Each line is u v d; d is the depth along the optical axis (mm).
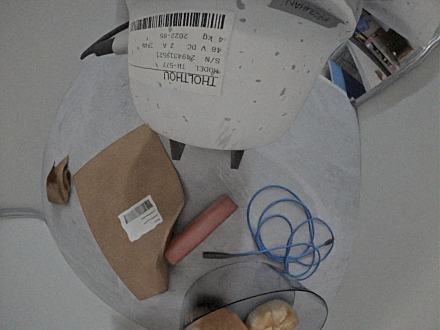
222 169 259
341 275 270
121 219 183
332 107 398
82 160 179
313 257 258
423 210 144
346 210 318
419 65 138
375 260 214
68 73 128
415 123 207
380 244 224
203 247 216
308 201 292
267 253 234
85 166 177
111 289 129
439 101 91
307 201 291
